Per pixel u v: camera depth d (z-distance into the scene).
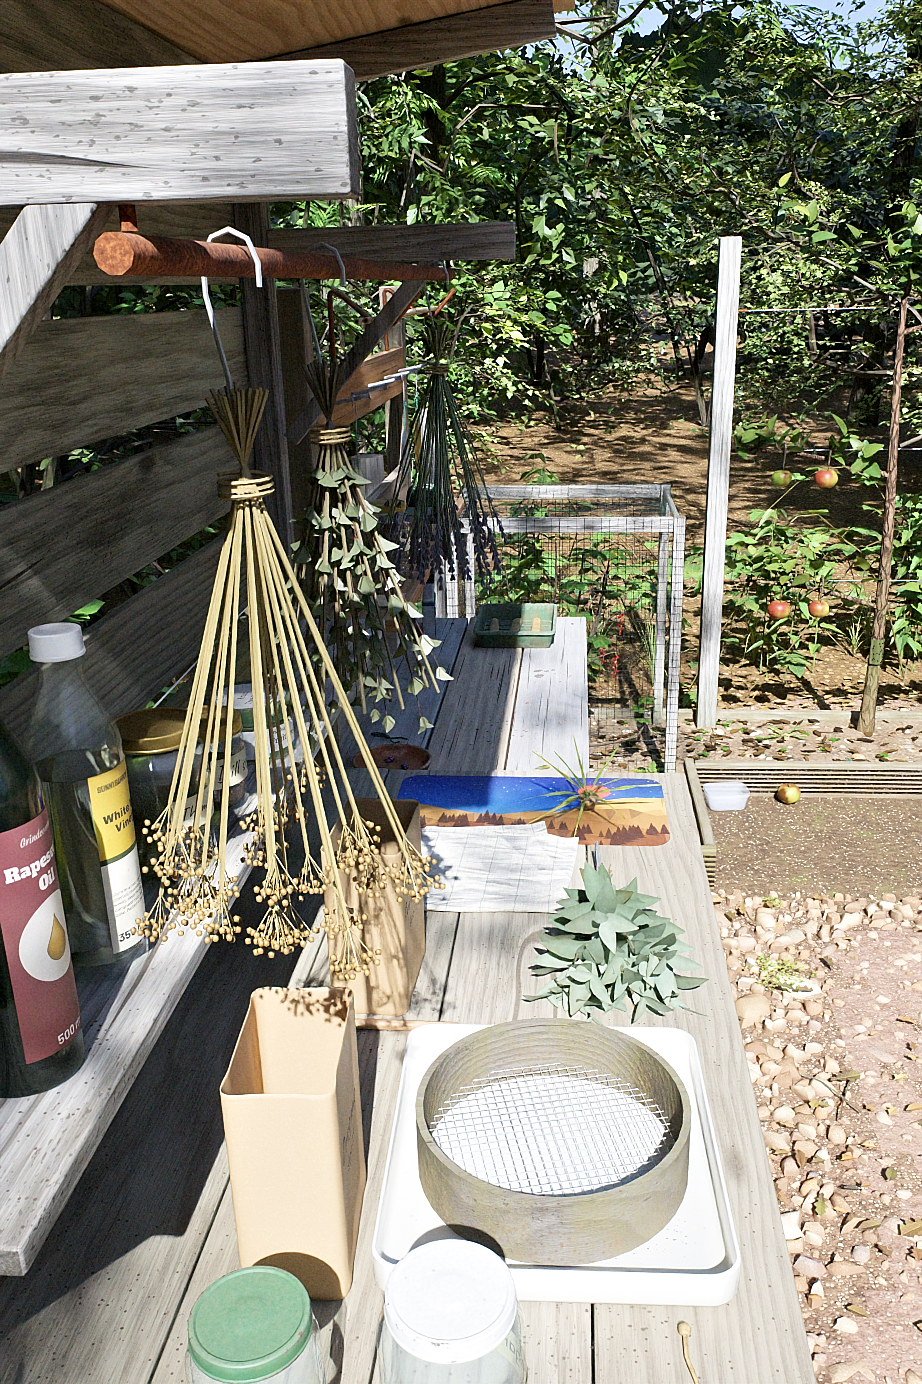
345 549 0.732
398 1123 0.913
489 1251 0.644
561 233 7.860
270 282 1.372
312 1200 0.748
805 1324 1.702
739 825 3.226
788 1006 2.444
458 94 9.603
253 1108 0.724
